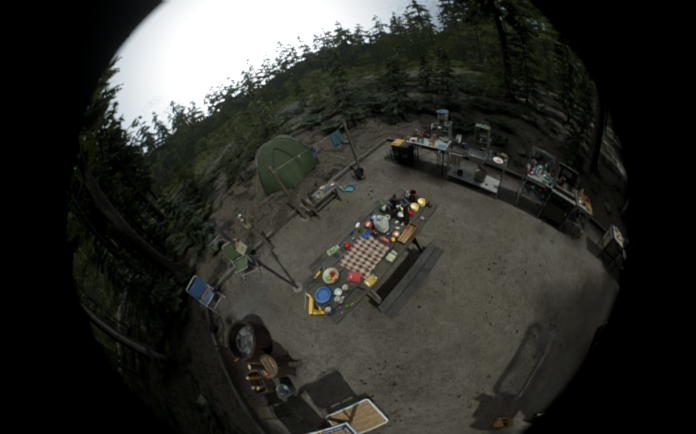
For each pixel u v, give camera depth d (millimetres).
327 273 2181
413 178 4002
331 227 3772
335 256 2352
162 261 3670
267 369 1629
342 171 4964
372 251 2226
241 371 1941
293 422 1176
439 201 3300
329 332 2288
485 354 1280
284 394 1529
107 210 1524
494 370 1029
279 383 1759
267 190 5461
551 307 1055
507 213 2499
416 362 1622
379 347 1938
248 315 2819
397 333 2005
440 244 2700
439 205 3236
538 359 658
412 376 1493
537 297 1337
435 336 1786
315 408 1387
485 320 1616
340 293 1954
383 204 2493
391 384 1494
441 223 2957
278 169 5330
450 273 2314
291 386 1661
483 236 2459
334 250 2795
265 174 5272
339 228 3682
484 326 1566
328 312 1833
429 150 4600
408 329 1994
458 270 2291
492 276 1976
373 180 4412
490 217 2619
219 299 3115
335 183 4051
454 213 2989
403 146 4052
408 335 1934
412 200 2506
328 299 1922
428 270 2087
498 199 2774
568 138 1670
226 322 2787
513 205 2528
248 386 1704
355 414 1176
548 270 1447
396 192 2807
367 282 1960
